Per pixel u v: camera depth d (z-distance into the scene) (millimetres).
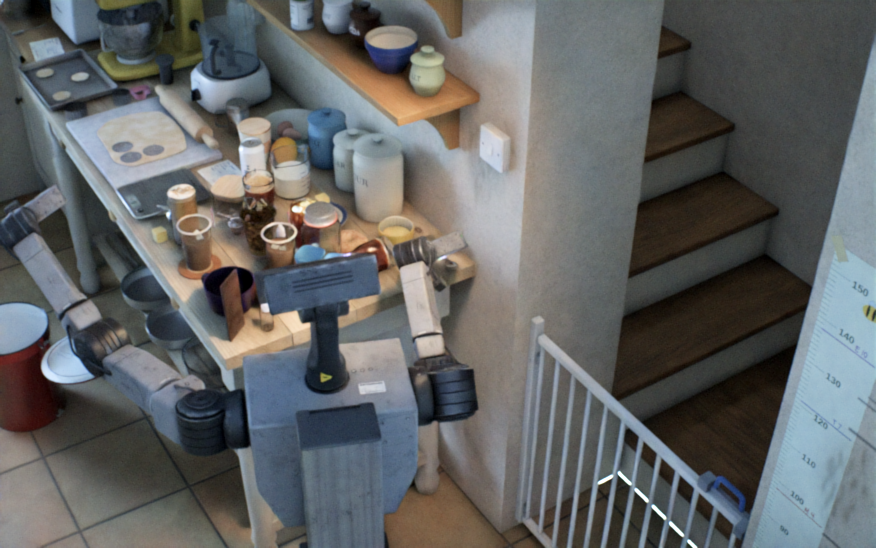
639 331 3459
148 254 2917
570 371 2789
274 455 1998
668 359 3359
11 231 2295
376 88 2643
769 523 2218
